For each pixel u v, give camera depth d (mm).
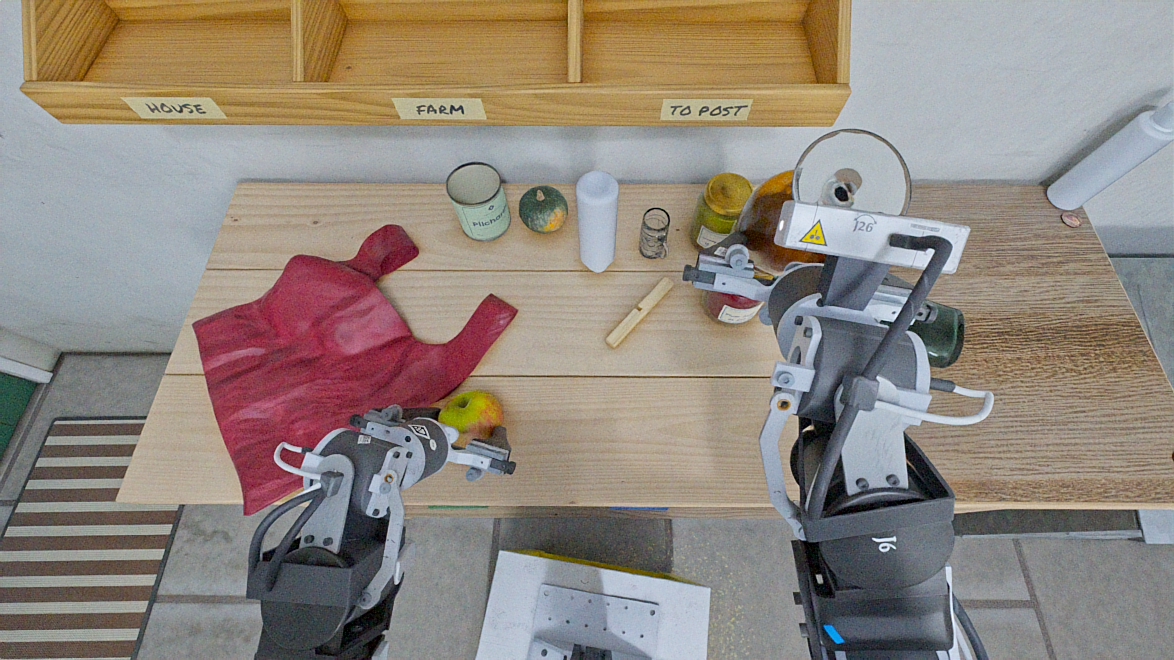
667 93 445
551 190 702
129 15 526
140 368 1471
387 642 369
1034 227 729
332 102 456
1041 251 712
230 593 1229
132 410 1419
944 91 624
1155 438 602
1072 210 741
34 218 879
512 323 669
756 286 343
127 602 1215
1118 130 681
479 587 1234
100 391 1442
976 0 521
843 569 257
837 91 443
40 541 1271
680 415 617
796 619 1205
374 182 787
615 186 552
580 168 755
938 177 769
